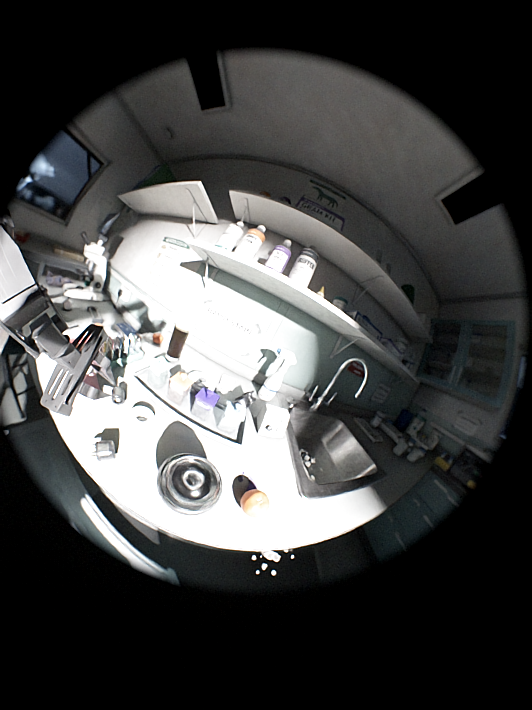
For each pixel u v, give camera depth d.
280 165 0.562
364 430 0.387
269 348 0.606
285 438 0.282
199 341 0.596
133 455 0.068
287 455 0.214
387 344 0.407
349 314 0.460
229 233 0.449
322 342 0.598
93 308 0.375
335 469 0.258
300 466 0.178
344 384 0.599
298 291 0.388
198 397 0.231
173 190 0.329
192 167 0.583
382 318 0.581
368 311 0.585
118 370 0.190
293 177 0.568
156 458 0.090
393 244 0.555
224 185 0.586
